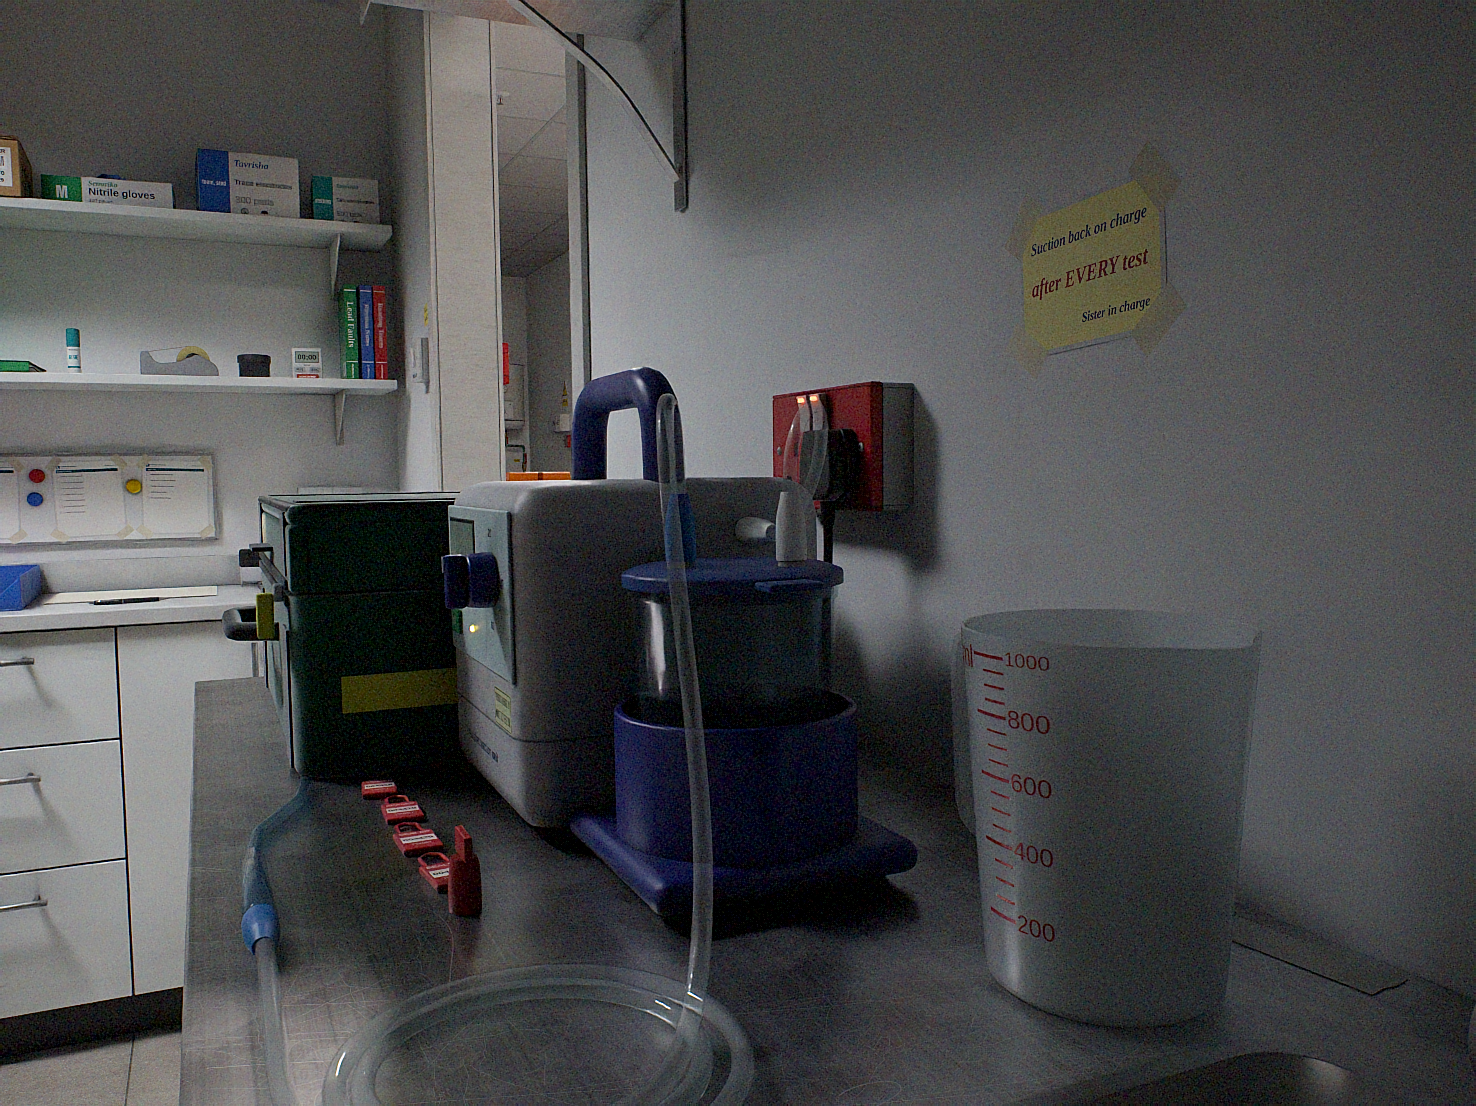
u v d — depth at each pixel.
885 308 0.806
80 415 2.537
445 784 0.768
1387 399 0.468
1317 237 0.494
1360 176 0.475
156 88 2.562
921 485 0.774
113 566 2.565
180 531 2.618
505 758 0.657
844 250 0.853
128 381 2.368
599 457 0.793
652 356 1.222
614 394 0.711
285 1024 0.433
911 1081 0.388
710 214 1.071
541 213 7.072
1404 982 0.457
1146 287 0.583
